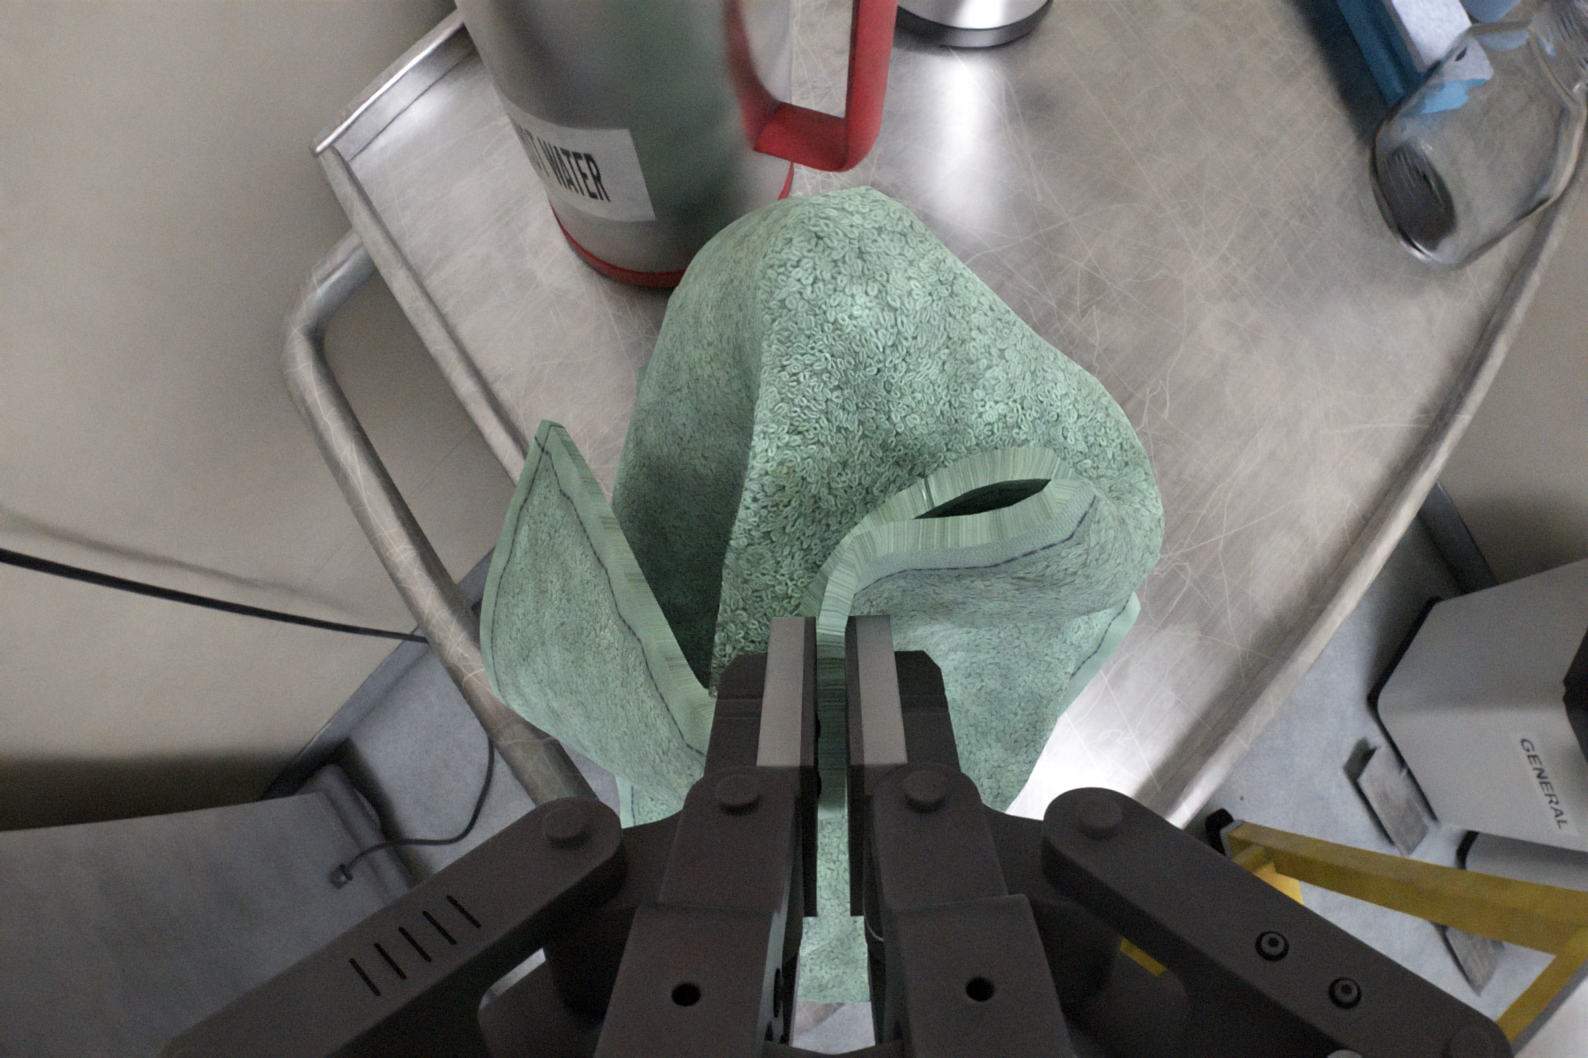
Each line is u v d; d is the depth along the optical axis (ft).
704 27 0.764
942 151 1.273
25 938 1.332
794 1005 0.312
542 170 1.014
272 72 1.256
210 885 2.200
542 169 1.010
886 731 0.352
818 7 1.318
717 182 1.025
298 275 1.695
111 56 0.948
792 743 0.348
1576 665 2.319
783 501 0.528
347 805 3.292
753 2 0.790
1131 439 0.533
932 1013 0.206
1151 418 1.205
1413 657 3.703
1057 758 1.135
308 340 1.260
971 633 0.762
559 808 0.301
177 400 1.620
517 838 0.294
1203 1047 0.234
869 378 0.502
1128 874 0.265
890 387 0.507
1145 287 1.236
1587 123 1.289
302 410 1.240
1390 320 1.227
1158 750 1.133
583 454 1.208
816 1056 0.221
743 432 0.661
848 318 0.490
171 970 1.786
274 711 3.128
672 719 0.536
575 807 0.302
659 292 1.242
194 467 1.817
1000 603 0.460
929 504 0.422
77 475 1.468
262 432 1.962
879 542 0.414
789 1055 0.222
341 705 3.666
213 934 2.062
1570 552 3.020
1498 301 1.234
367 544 2.840
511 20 0.724
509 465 1.133
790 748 0.345
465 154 1.287
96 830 1.833
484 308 1.244
